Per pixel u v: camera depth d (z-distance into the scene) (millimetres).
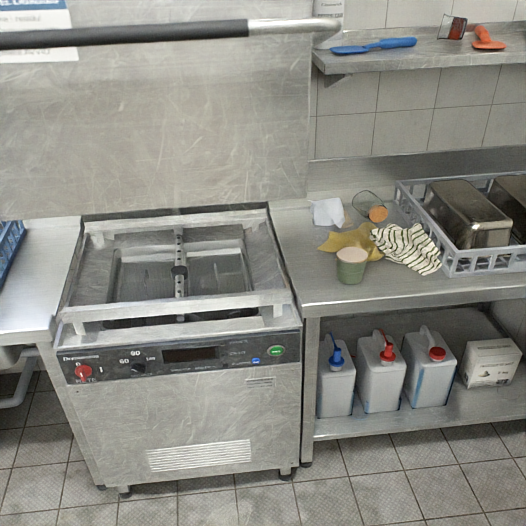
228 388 1544
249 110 1033
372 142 1915
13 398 2106
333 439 2086
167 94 997
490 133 1942
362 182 1998
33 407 2275
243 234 1945
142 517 1843
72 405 1630
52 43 858
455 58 1471
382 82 1781
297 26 883
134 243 1918
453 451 2023
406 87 1800
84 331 1490
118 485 1799
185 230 1949
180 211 1908
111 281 1763
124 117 1016
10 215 1121
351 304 1447
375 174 1983
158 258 1940
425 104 1846
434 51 1509
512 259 1507
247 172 1116
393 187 2007
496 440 2057
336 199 1793
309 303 1436
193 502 1884
